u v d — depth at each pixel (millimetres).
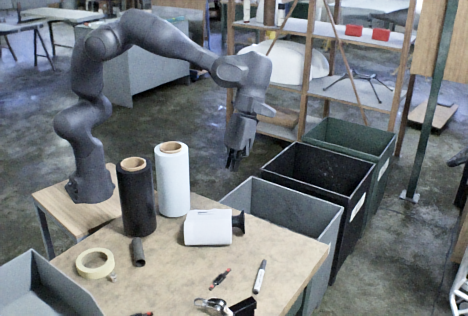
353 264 2468
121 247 1276
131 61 4481
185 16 5441
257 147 3873
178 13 5489
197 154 3724
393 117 3071
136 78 4617
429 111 2796
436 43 2657
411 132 4270
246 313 975
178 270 1194
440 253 2550
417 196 3142
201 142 3945
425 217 2905
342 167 2432
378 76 6117
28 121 4340
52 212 1510
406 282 2324
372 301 2198
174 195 1374
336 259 2184
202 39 5401
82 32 4693
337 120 2905
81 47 1293
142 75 4684
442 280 2331
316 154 2500
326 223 2005
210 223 1279
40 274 1090
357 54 7347
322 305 2176
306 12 9009
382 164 2539
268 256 1257
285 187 2072
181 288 1130
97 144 1503
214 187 3234
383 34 3023
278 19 3329
